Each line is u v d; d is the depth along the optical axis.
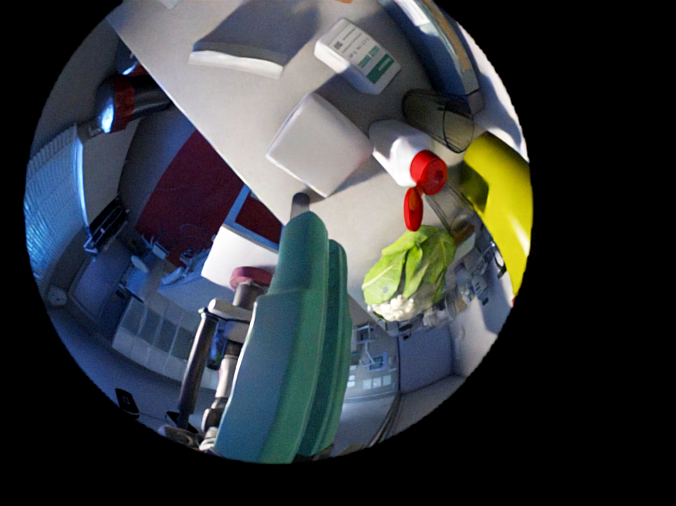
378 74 0.116
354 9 0.095
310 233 0.059
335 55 0.117
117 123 0.595
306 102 0.130
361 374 2.694
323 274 0.050
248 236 0.494
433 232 0.221
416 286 0.192
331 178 0.169
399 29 0.093
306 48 0.151
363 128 0.204
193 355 0.319
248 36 0.145
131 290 1.811
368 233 0.312
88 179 0.809
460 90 0.079
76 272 1.366
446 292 0.489
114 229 1.636
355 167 0.158
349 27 0.090
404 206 0.110
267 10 0.116
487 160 0.107
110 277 2.226
